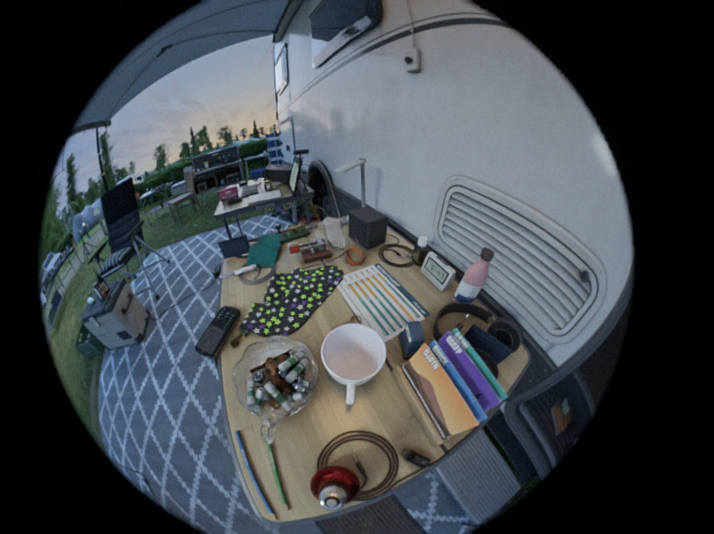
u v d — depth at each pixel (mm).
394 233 664
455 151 383
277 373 290
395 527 226
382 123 586
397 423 224
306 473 166
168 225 2774
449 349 244
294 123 1612
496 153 283
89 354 611
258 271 513
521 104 163
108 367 659
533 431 226
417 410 222
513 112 192
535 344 275
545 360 238
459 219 449
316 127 1151
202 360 930
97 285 650
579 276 163
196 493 270
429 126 418
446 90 306
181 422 595
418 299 422
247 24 649
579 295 162
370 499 127
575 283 175
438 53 243
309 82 982
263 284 480
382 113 561
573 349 168
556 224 201
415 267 513
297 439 210
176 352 940
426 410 219
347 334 306
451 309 375
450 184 430
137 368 766
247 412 238
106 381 556
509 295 345
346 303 425
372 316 392
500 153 274
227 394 258
